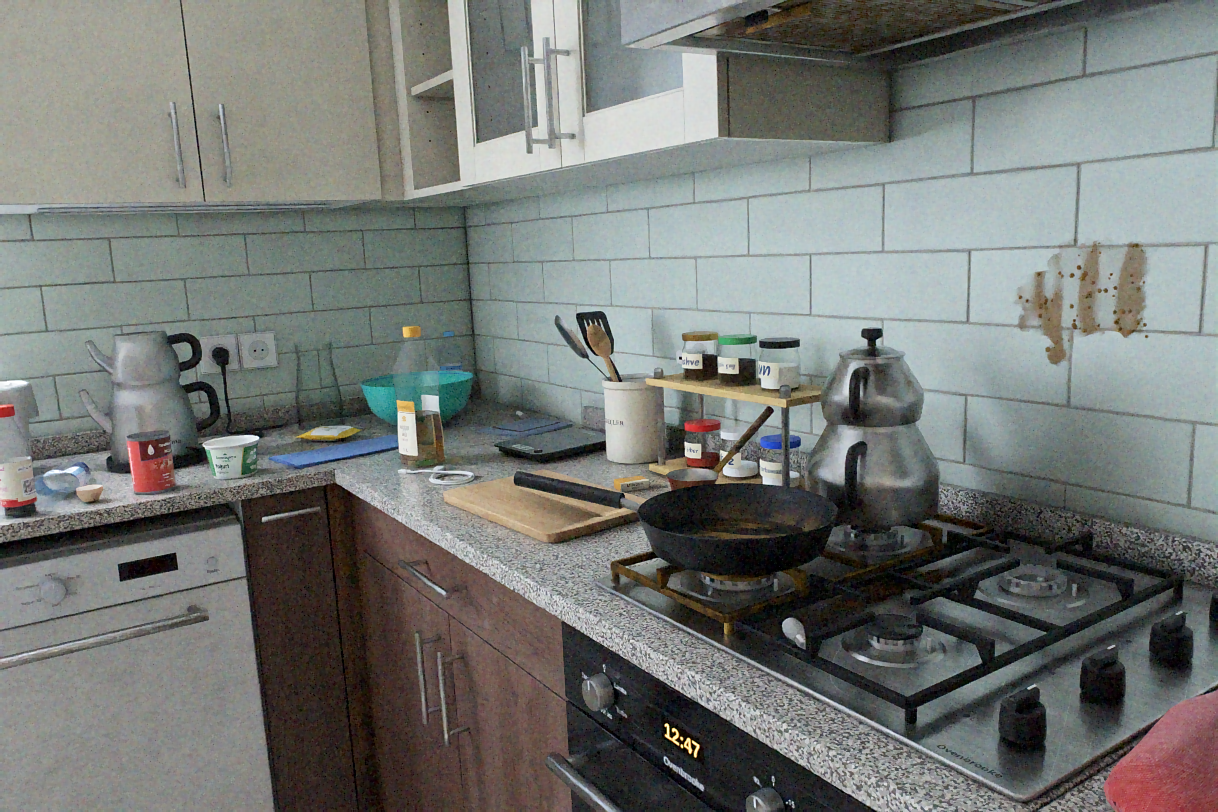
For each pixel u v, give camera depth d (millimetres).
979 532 1200
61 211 1890
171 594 1755
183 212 2032
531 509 1447
